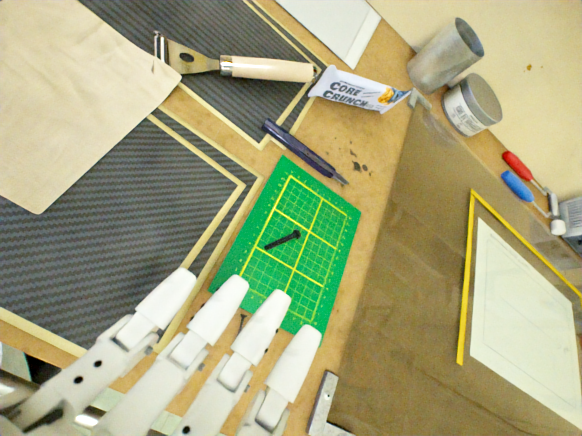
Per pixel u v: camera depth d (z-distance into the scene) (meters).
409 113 0.532
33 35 0.249
